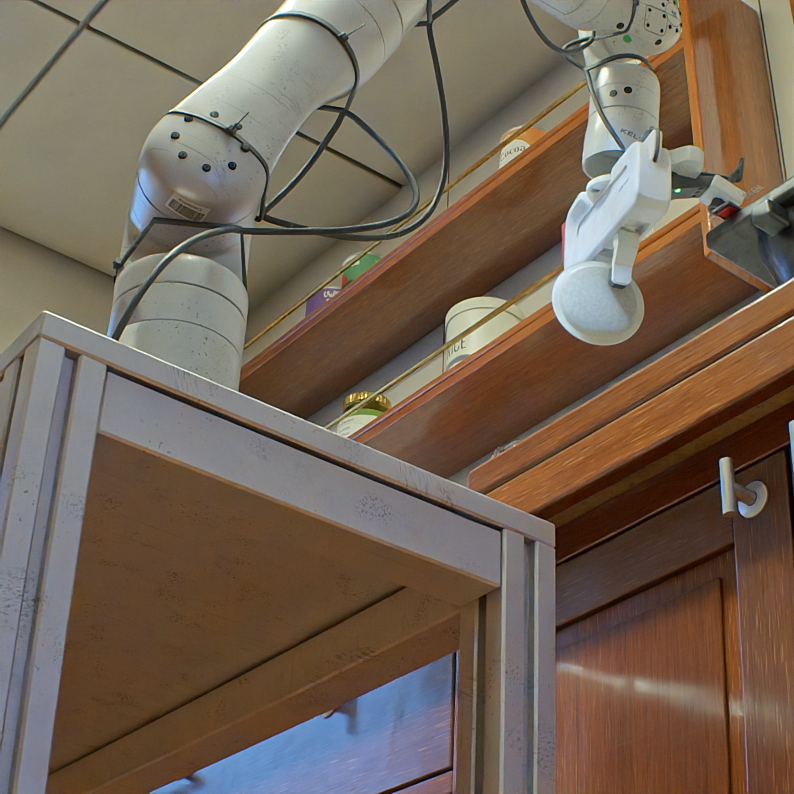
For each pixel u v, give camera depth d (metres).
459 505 0.919
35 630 0.720
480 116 2.606
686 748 1.079
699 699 1.087
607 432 1.205
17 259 2.891
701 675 1.094
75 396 0.788
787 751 1.000
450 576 0.906
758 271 1.563
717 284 1.917
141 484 0.832
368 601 1.025
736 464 1.140
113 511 0.939
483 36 2.453
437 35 2.455
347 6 1.222
